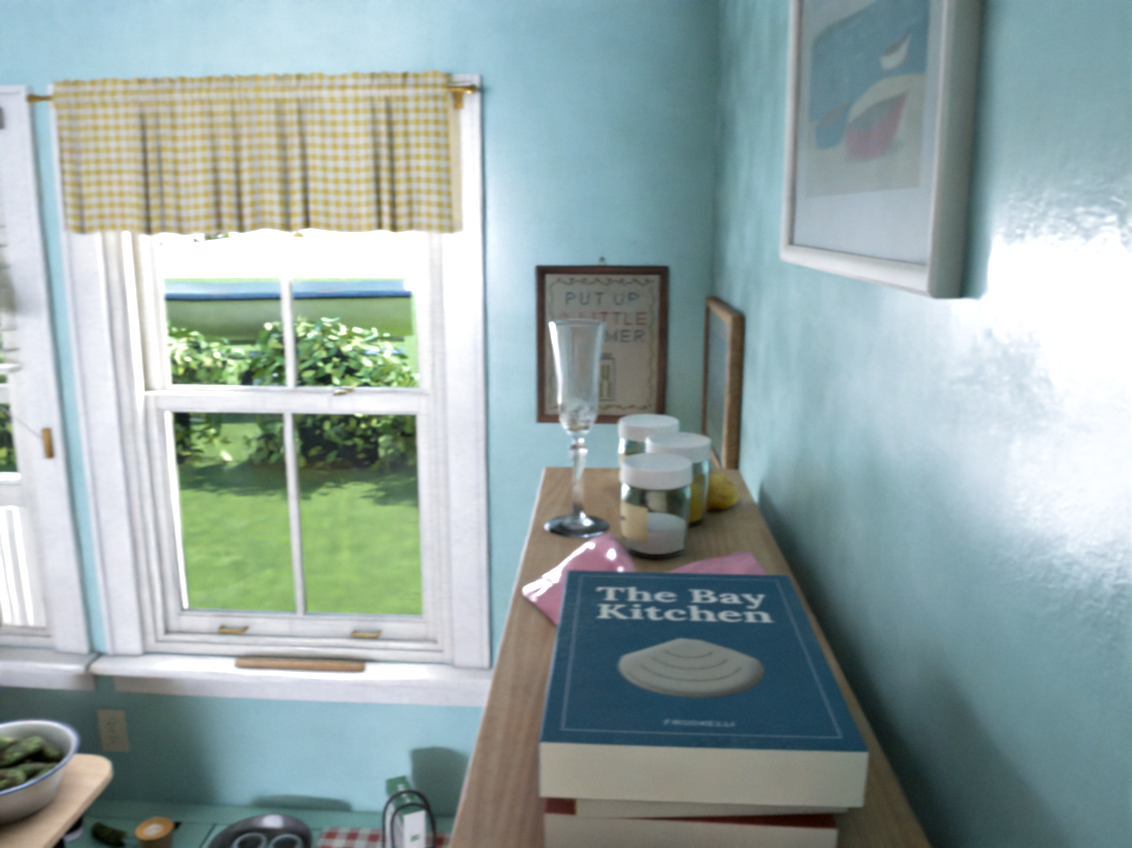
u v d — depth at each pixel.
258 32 1.821
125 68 1.848
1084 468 0.401
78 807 1.712
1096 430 0.391
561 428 1.965
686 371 1.926
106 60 1.846
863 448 0.758
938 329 0.587
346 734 2.147
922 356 0.617
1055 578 0.426
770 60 1.208
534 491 1.997
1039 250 0.446
